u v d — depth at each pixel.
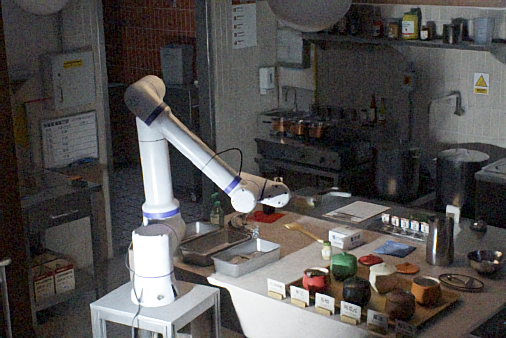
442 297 3.330
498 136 6.193
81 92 5.766
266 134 7.267
